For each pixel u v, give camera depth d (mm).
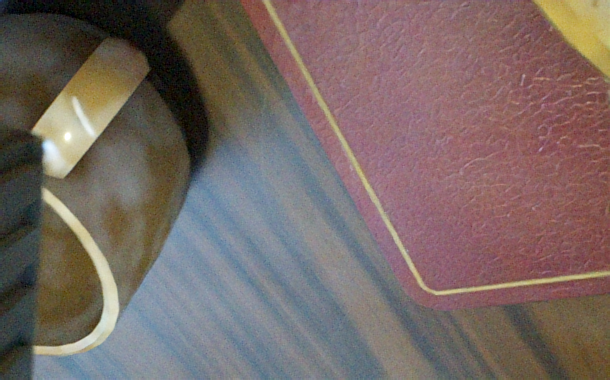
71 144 216
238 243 316
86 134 215
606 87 225
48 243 308
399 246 285
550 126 237
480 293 289
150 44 266
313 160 278
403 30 231
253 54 257
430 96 242
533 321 298
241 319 346
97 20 266
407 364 334
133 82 218
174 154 266
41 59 243
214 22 254
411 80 241
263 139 279
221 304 344
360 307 320
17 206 64
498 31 223
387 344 330
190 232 320
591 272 268
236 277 330
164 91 273
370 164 266
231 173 293
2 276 63
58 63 244
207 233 318
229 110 275
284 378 365
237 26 252
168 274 341
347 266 307
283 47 246
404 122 251
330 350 343
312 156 277
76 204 231
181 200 278
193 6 252
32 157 67
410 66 238
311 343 343
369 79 245
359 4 230
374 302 316
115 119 246
